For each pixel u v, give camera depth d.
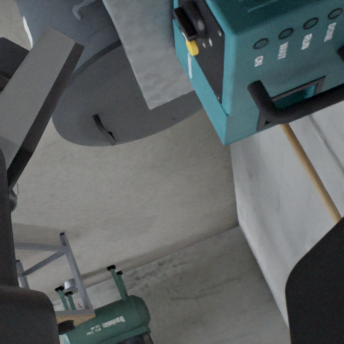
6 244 0.053
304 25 0.591
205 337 5.317
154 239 5.070
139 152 3.434
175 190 4.170
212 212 4.906
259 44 0.600
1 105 0.071
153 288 5.620
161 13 0.792
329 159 1.731
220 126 0.780
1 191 0.058
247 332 5.210
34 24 1.418
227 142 0.802
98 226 4.339
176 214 4.654
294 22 0.582
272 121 0.653
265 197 3.253
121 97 1.328
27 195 3.487
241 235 5.508
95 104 1.328
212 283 5.454
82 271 5.259
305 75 0.693
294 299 0.103
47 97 0.077
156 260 5.699
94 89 1.278
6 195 0.058
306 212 2.372
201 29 0.647
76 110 1.336
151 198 4.163
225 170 4.129
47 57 0.086
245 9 0.582
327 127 1.618
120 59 1.222
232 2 0.591
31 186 3.396
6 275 0.050
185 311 5.452
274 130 2.295
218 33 0.603
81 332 5.280
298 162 2.138
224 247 5.525
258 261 5.189
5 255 0.052
